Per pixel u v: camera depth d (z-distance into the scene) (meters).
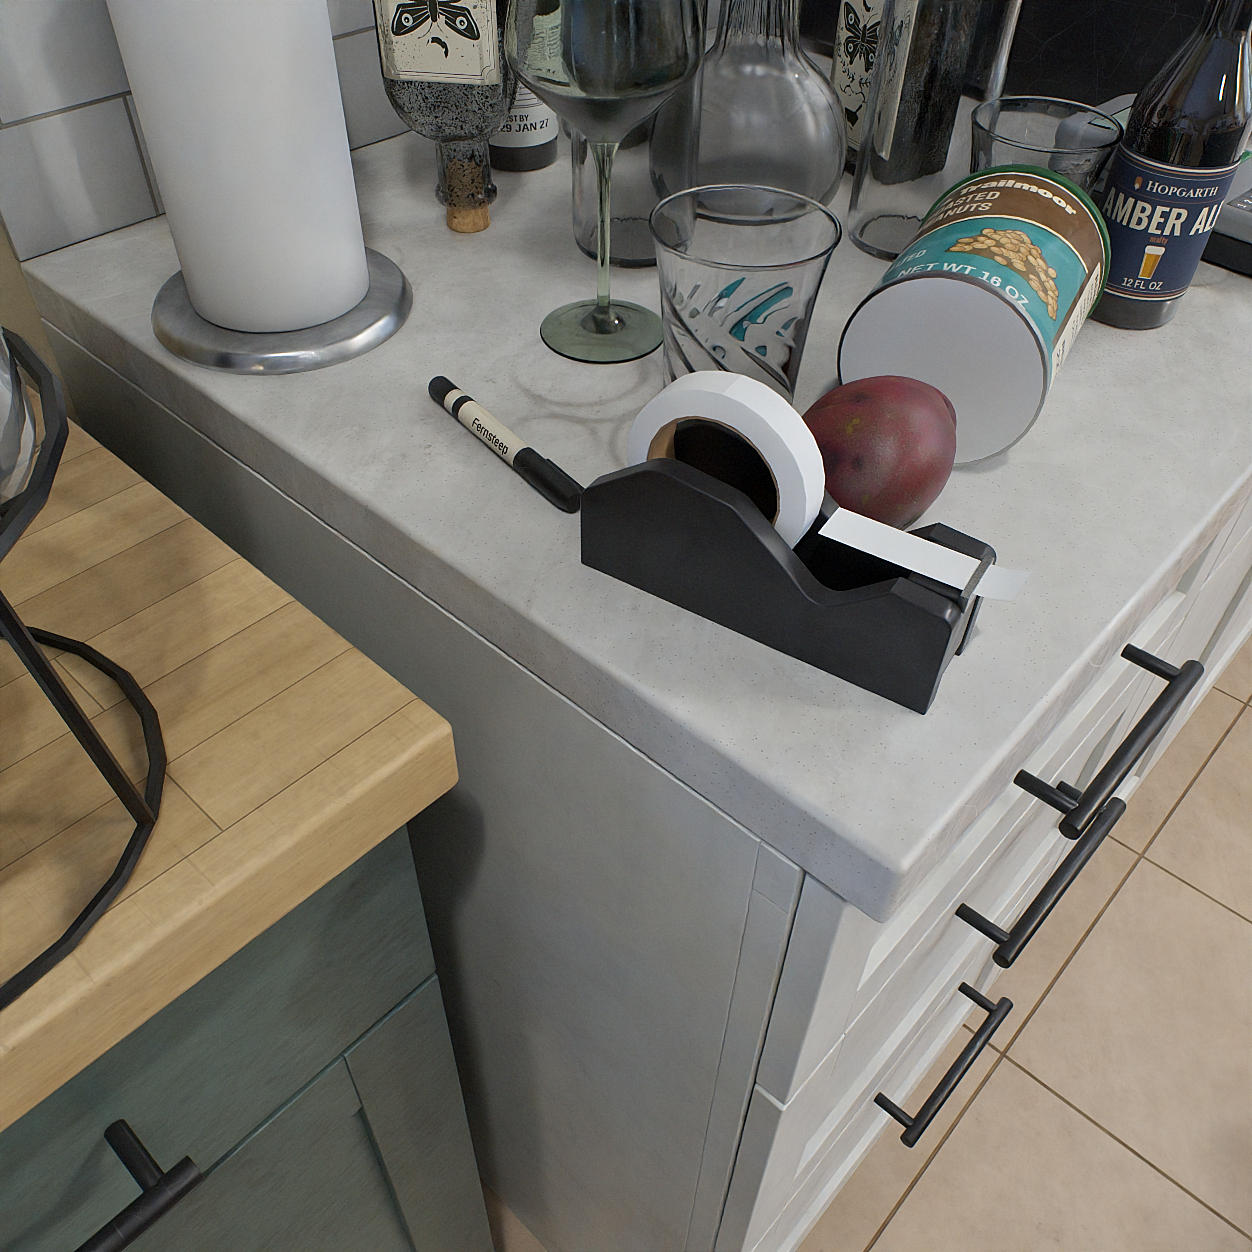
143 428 0.670
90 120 0.659
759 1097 0.555
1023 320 0.466
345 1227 0.661
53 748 0.401
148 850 0.370
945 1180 1.166
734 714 0.418
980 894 0.776
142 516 0.498
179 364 0.590
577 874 0.561
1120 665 0.692
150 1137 0.447
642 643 0.445
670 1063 0.608
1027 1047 1.272
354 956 0.496
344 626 0.608
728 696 0.425
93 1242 0.392
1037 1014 1.302
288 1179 0.574
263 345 0.582
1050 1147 1.192
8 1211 0.403
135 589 0.463
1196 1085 1.244
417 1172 0.682
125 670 0.423
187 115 0.512
